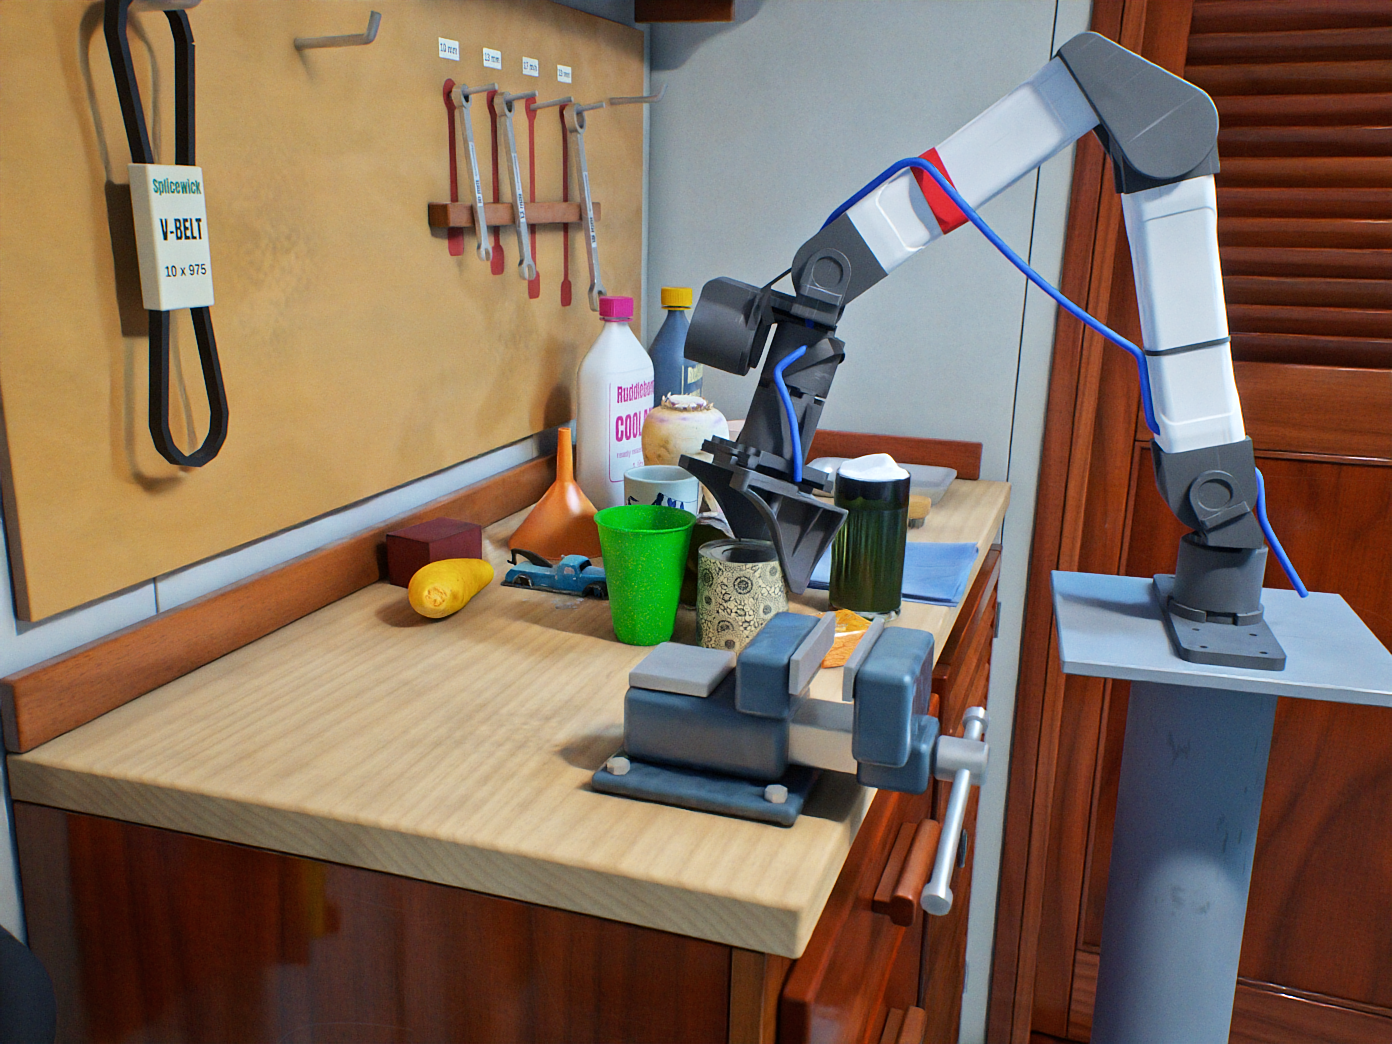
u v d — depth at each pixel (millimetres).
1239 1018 1911
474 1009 776
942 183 942
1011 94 937
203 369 923
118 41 812
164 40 892
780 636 793
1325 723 1775
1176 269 945
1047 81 920
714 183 1765
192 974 843
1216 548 995
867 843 907
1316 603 1092
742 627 1031
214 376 922
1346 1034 1866
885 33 1647
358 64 1101
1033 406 1704
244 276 991
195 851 816
